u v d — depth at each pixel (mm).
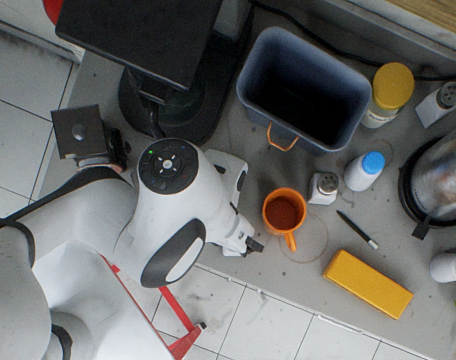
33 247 510
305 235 936
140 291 1838
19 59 1687
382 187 922
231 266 944
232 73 845
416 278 954
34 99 1711
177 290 1839
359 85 769
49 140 1736
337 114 884
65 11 578
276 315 1862
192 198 527
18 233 486
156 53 588
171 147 513
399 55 877
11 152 1741
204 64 840
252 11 788
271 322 1867
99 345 1045
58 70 1695
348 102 825
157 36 585
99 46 586
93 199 559
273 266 945
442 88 804
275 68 835
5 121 1722
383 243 941
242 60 878
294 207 912
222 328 1868
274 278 950
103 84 882
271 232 900
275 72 848
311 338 1880
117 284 1022
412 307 964
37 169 1753
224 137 901
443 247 944
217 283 1837
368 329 971
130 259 559
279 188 919
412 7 427
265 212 921
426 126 893
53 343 872
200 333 1707
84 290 1024
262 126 891
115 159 839
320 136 900
